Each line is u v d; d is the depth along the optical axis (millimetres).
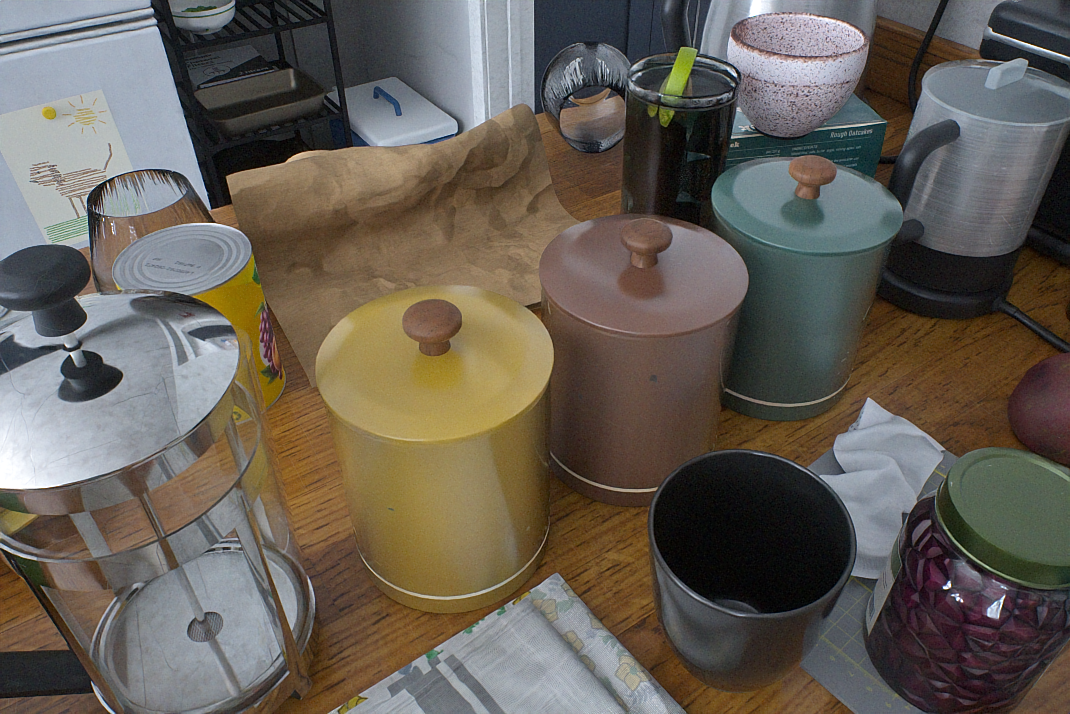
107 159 1720
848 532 333
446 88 2266
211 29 1868
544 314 429
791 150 640
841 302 464
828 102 578
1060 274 645
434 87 2324
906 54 856
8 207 1663
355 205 614
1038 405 466
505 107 2133
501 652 396
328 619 418
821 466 492
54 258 255
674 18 715
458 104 2242
